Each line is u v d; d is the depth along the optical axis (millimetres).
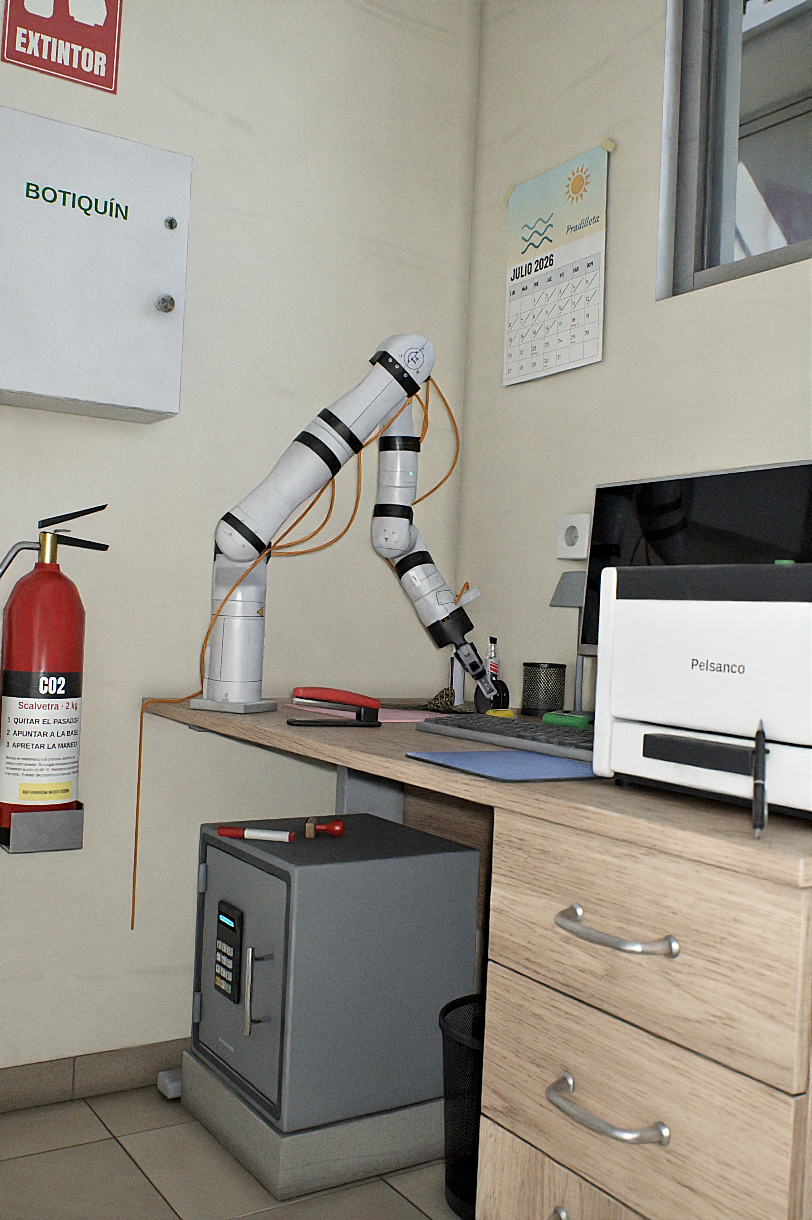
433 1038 1904
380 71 2383
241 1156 1851
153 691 2138
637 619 1207
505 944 1220
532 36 2362
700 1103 984
